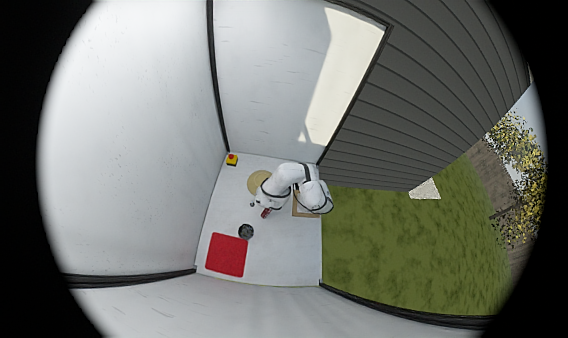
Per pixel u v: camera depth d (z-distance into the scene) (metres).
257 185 0.877
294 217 0.845
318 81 0.591
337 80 0.578
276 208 0.624
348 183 2.003
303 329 0.200
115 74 0.128
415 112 0.935
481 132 0.889
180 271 0.415
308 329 0.198
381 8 0.418
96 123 0.117
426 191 2.446
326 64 0.521
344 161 1.567
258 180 0.898
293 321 0.240
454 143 1.137
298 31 0.416
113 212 0.169
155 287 0.219
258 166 1.006
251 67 0.544
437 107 0.839
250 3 0.321
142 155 0.266
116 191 0.184
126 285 0.143
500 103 0.509
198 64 0.420
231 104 0.703
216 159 0.842
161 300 0.172
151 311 0.117
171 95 0.338
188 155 0.513
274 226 0.789
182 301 0.216
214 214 0.749
